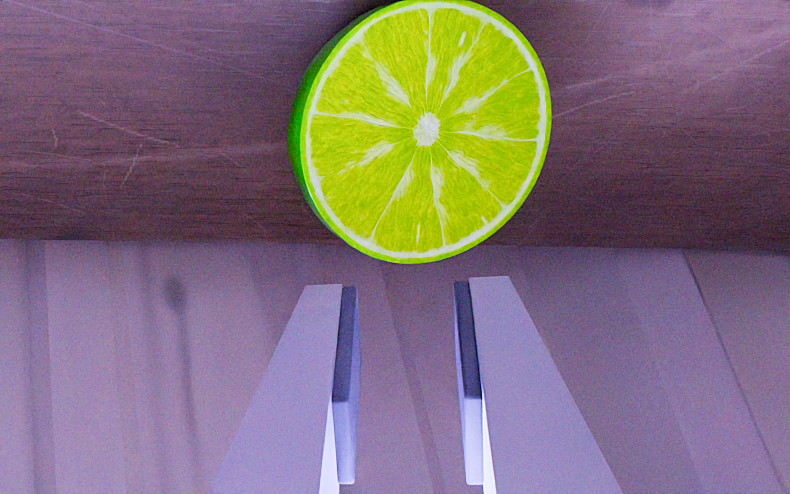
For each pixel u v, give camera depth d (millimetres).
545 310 333
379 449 302
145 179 285
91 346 314
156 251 337
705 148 282
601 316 319
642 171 288
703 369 303
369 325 323
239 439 135
